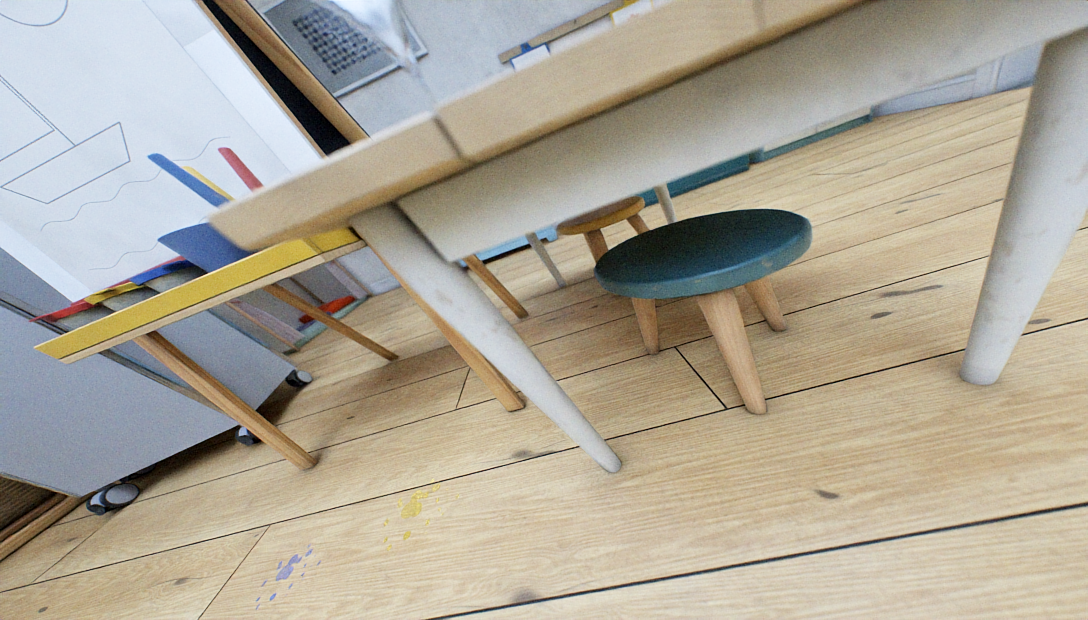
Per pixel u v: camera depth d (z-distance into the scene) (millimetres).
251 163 425
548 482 440
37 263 489
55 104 400
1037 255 250
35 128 412
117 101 398
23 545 835
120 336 431
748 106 176
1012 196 239
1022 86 1355
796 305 590
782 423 396
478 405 668
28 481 742
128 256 481
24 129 413
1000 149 877
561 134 179
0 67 385
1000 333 305
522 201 199
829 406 394
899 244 647
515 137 146
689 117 178
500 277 1621
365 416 802
